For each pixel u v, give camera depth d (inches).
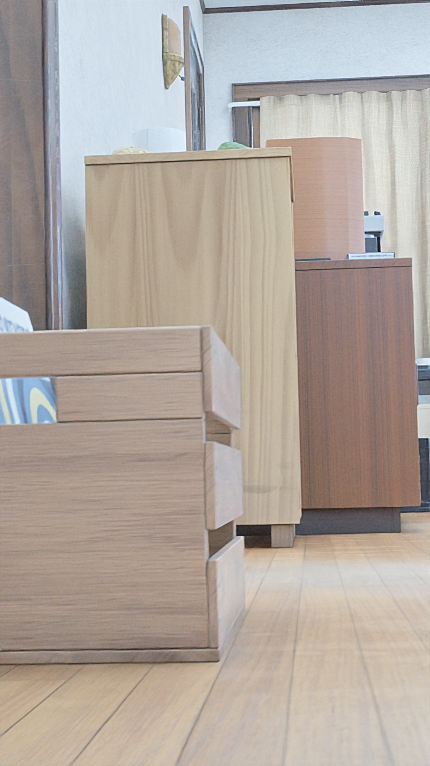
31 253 92.64
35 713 29.73
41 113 93.31
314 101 242.64
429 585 60.98
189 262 97.68
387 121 243.06
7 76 93.70
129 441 37.88
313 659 37.39
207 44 250.09
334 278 116.50
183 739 26.37
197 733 26.96
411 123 241.26
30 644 37.69
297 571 71.86
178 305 97.52
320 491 115.25
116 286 97.99
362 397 115.55
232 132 248.48
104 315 97.91
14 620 37.77
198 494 37.61
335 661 36.88
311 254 121.24
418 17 247.24
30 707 30.53
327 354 116.07
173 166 98.30
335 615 48.94
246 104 245.24
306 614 49.53
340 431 115.49
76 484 37.91
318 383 115.95
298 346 116.32
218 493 38.58
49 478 37.99
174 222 97.99
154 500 37.70
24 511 37.98
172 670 35.89
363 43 247.71
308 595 57.35
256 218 97.52
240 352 96.90
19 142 93.29
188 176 98.16
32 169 93.07
